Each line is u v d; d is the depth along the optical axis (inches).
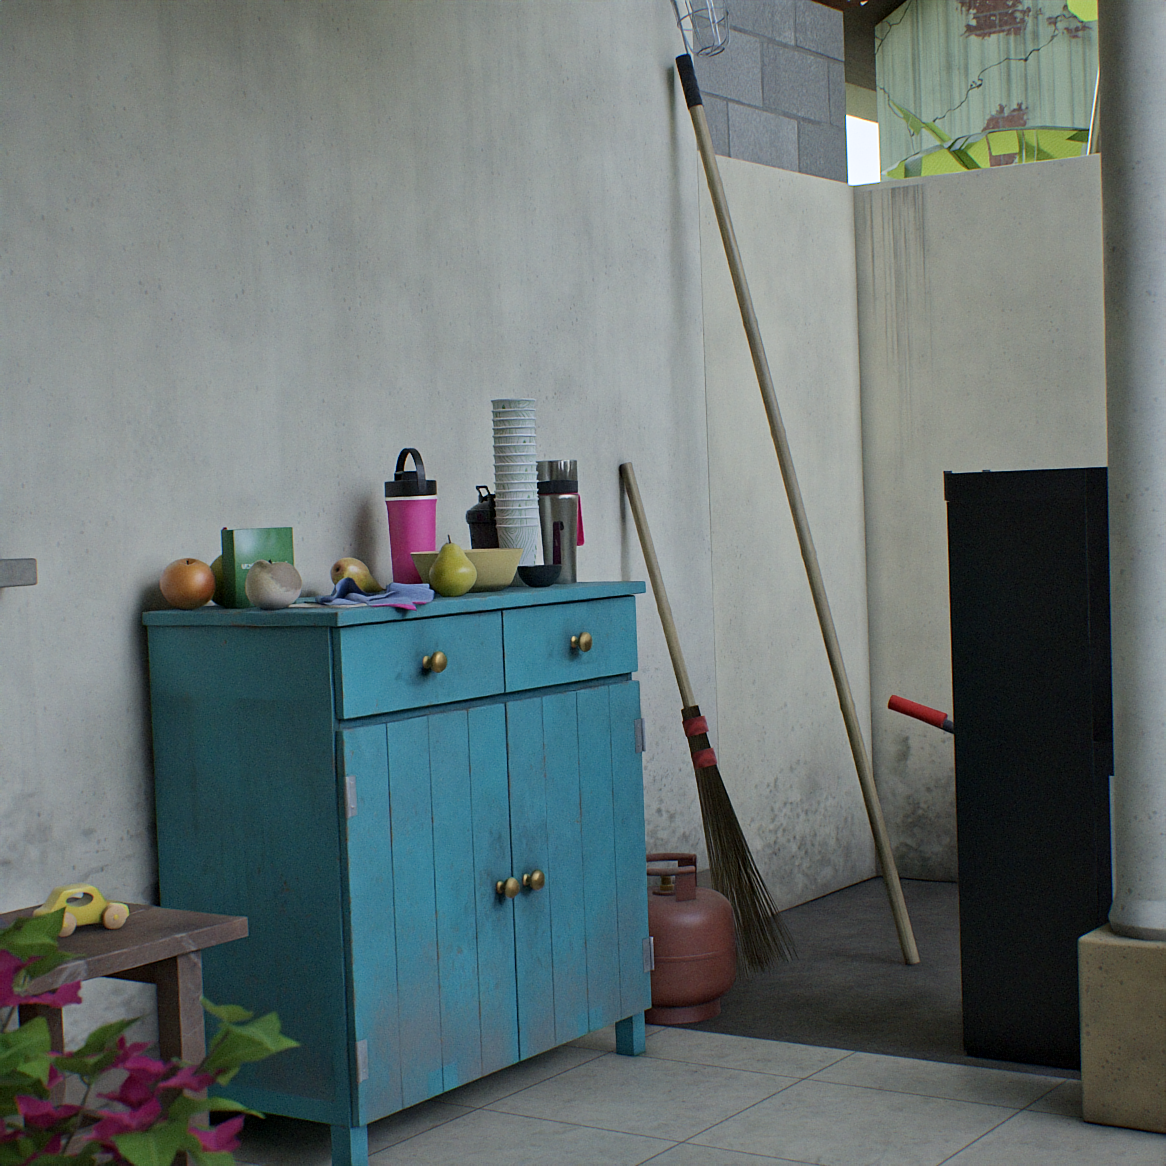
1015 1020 146.00
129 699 132.45
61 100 128.28
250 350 141.75
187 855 131.47
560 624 142.21
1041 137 266.81
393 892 127.56
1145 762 128.64
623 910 148.23
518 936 137.95
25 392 125.79
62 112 128.34
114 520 131.55
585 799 144.47
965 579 146.37
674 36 186.60
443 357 159.00
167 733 131.88
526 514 148.15
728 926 161.36
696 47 199.16
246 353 141.43
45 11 127.30
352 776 124.41
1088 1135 128.37
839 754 211.12
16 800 124.94
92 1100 129.18
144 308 133.80
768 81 210.57
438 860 131.11
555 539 147.35
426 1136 133.37
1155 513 127.71
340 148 149.50
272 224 143.64
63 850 127.89
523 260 167.56
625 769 148.61
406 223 155.51
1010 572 144.43
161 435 134.93
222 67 139.78
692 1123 133.99
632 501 177.89
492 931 135.63
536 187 169.12
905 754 214.99
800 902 204.18
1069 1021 143.72
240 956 129.37
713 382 191.57
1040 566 143.16
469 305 161.71
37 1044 59.96
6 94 124.78
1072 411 203.01
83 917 112.82
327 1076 125.85
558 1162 127.13
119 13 132.25
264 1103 128.90
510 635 137.53
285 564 128.23
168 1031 112.78
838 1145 128.34
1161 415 127.41
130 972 114.85
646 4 182.86
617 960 147.55
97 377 130.49
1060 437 203.83
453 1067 132.16
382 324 153.14
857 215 214.76
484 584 140.51
